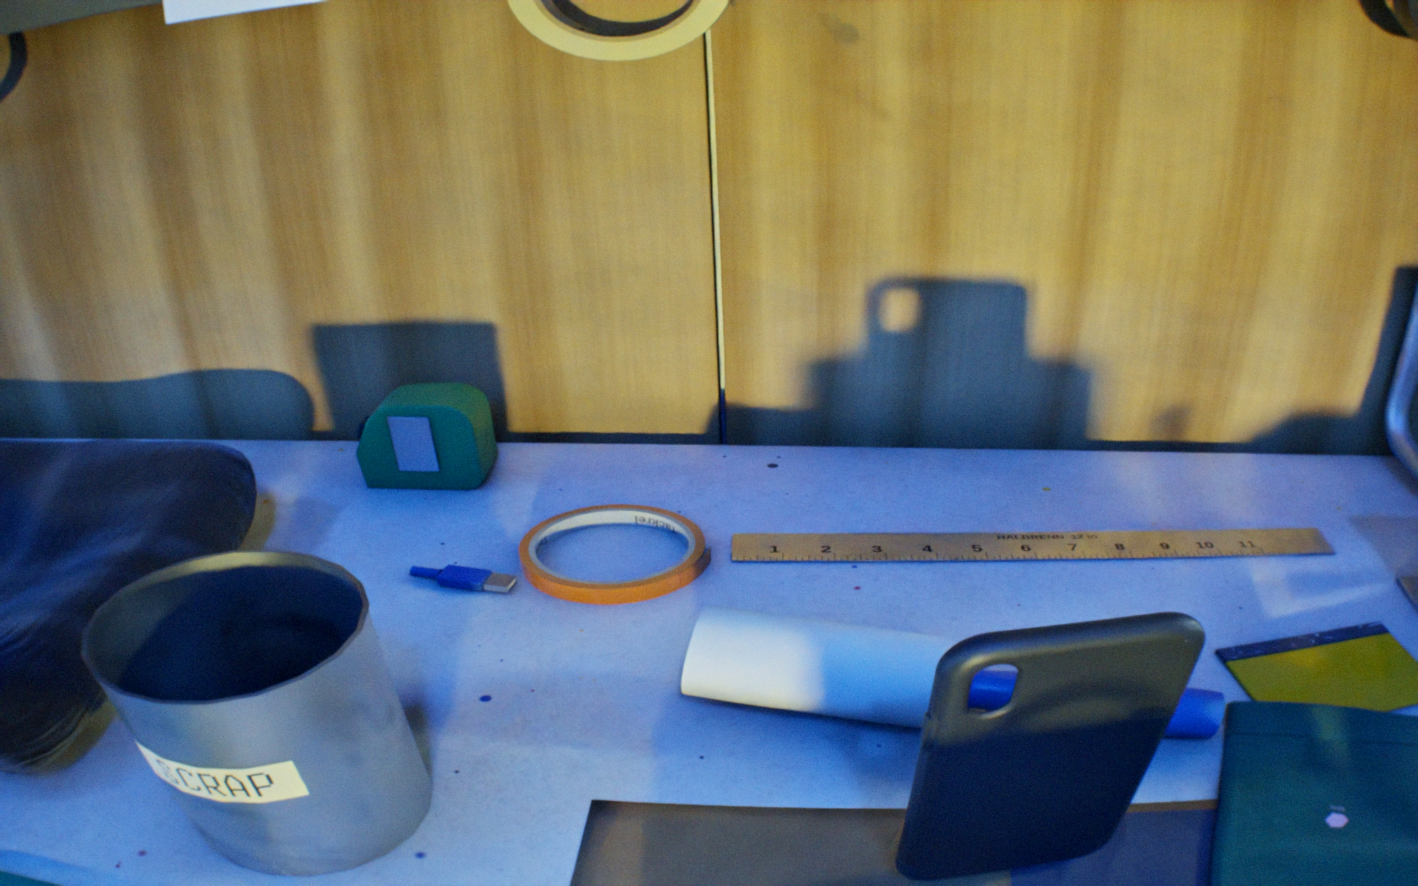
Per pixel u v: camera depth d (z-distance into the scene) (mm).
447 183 642
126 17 581
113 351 736
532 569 565
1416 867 333
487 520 634
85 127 630
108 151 640
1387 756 401
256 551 403
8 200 666
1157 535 589
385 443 651
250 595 416
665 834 405
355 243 671
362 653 359
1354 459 666
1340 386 665
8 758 393
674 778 435
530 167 632
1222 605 526
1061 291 649
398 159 635
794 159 616
